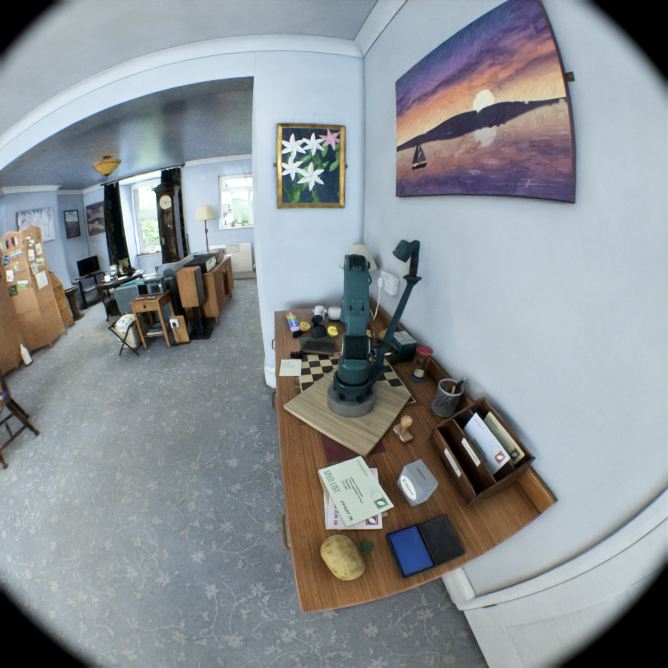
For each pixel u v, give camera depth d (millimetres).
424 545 338
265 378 2047
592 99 143
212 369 2129
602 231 246
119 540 646
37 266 1899
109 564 500
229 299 3857
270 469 1251
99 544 571
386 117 973
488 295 600
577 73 134
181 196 4005
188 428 1472
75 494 763
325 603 250
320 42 899
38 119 575
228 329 2878
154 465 1147
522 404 480
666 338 134
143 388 1792
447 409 677
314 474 533
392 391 796
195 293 2427
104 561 500
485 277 604
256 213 1411
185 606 461
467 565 533
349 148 1312
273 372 1872
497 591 340
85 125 875
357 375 662
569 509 265
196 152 3272
